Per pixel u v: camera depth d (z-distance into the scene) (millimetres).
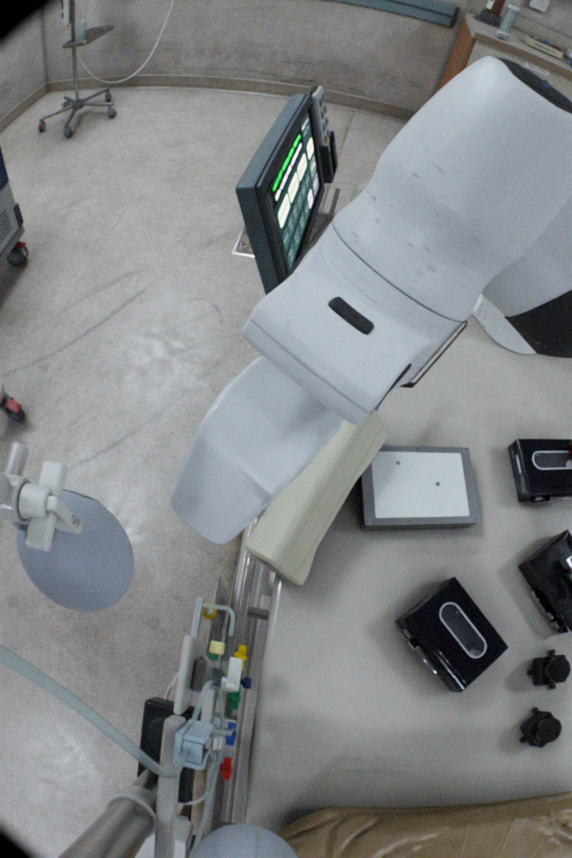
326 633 522
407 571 575
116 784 923
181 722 209
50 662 1030
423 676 521
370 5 1826
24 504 108
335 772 449
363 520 571
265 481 212
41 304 1497
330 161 763
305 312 194
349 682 502
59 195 1757
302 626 520
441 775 467
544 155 170
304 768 445
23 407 1323
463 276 213
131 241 1707
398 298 213
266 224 526
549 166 173
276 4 1844
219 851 121
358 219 211
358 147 2304
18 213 1364
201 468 215
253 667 673
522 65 1645
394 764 466
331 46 2116
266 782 428
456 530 611
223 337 1599
